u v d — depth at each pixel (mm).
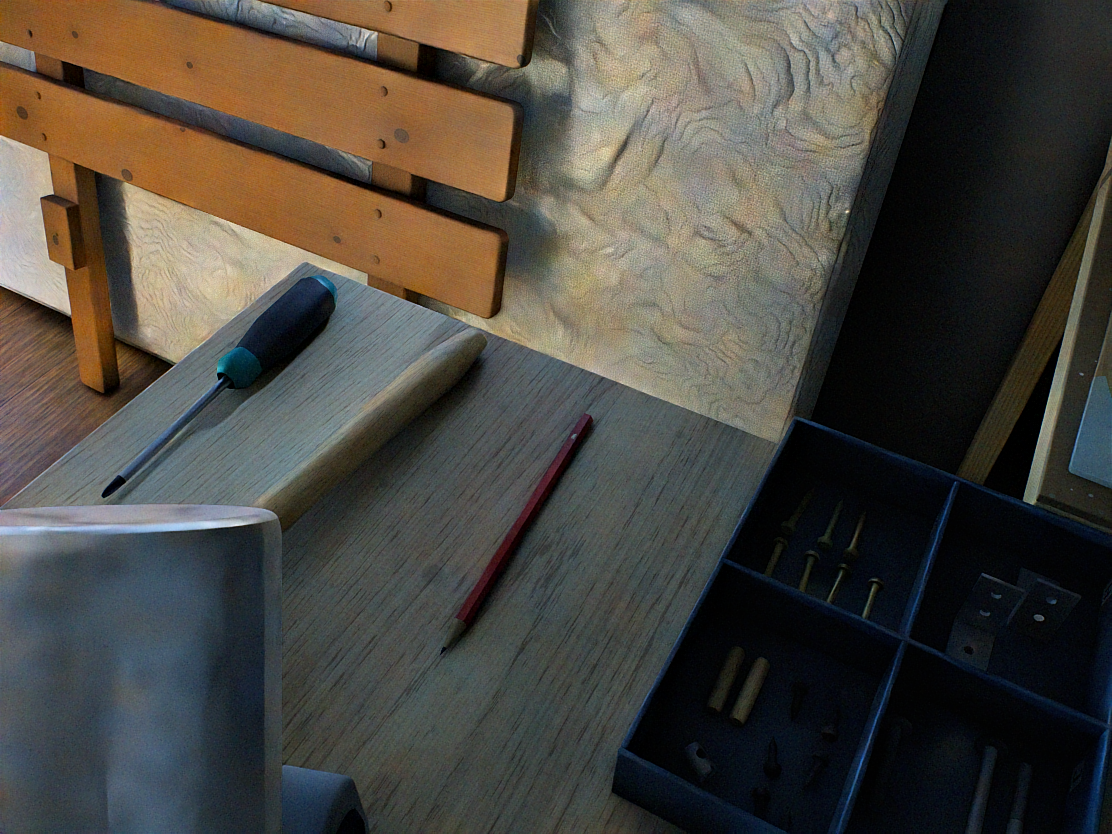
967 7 956
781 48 886
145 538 233
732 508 515
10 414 1571
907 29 839
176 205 1400
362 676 439
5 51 1412
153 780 232
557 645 453
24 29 1271
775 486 521
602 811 398
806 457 522
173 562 237
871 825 391
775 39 884
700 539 500
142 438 541
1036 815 395
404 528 500
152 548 234
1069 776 407
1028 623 452
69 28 1229
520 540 497
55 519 282
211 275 1439
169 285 1498
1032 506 468
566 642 455
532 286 1157
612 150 1018
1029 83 973
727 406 1109
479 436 548
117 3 1171
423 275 1130
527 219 1114
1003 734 421
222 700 247
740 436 553
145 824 231
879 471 503
